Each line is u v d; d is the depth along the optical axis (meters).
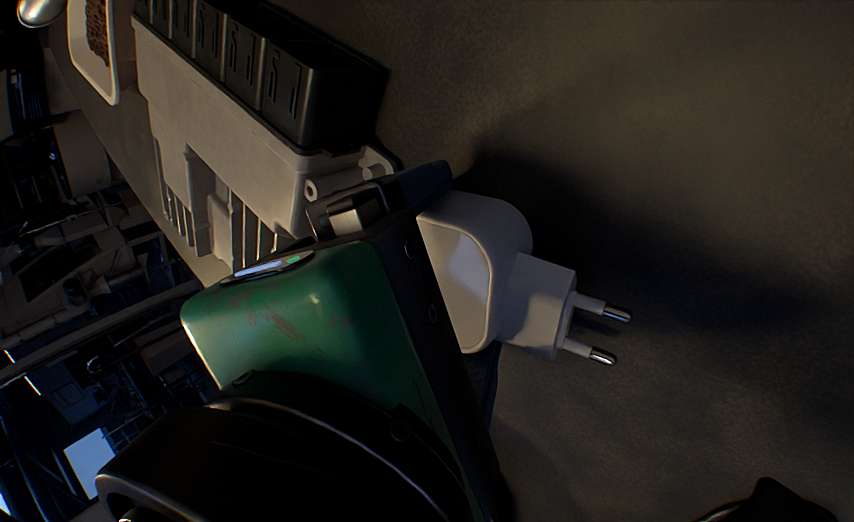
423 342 0.066
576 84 0.106
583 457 0.164
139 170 0.416
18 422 6.411
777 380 0.100
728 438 0.117
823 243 0.081
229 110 0.151
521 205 0.134
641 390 0.133
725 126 0.087
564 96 0.110
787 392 0.099
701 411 0.120
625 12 0.090
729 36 0.078
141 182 0.428
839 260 0.079
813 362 0.091
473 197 0.139
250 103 0.143
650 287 0.117
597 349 0.120
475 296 0.124
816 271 0.084
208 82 0.153
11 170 4.727
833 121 0.069
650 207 0.107
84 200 2.613
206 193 0.249
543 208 0.129
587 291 0.131
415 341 0.063
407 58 0.137
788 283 0.090
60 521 5.346
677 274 0.110
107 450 7.701
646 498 0.150
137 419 8.185
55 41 0.590
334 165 0.151
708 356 0.112
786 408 0.101
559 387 0.156
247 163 0.162
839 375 0.087
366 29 0.143
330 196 0.081
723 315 0.105
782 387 0.100
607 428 0.149
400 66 0.141
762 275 0.094
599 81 0.102
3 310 2.353
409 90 0.143
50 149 2.206
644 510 0.153
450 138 0.141
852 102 0.063
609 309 0.111
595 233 0.121
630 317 0.108
